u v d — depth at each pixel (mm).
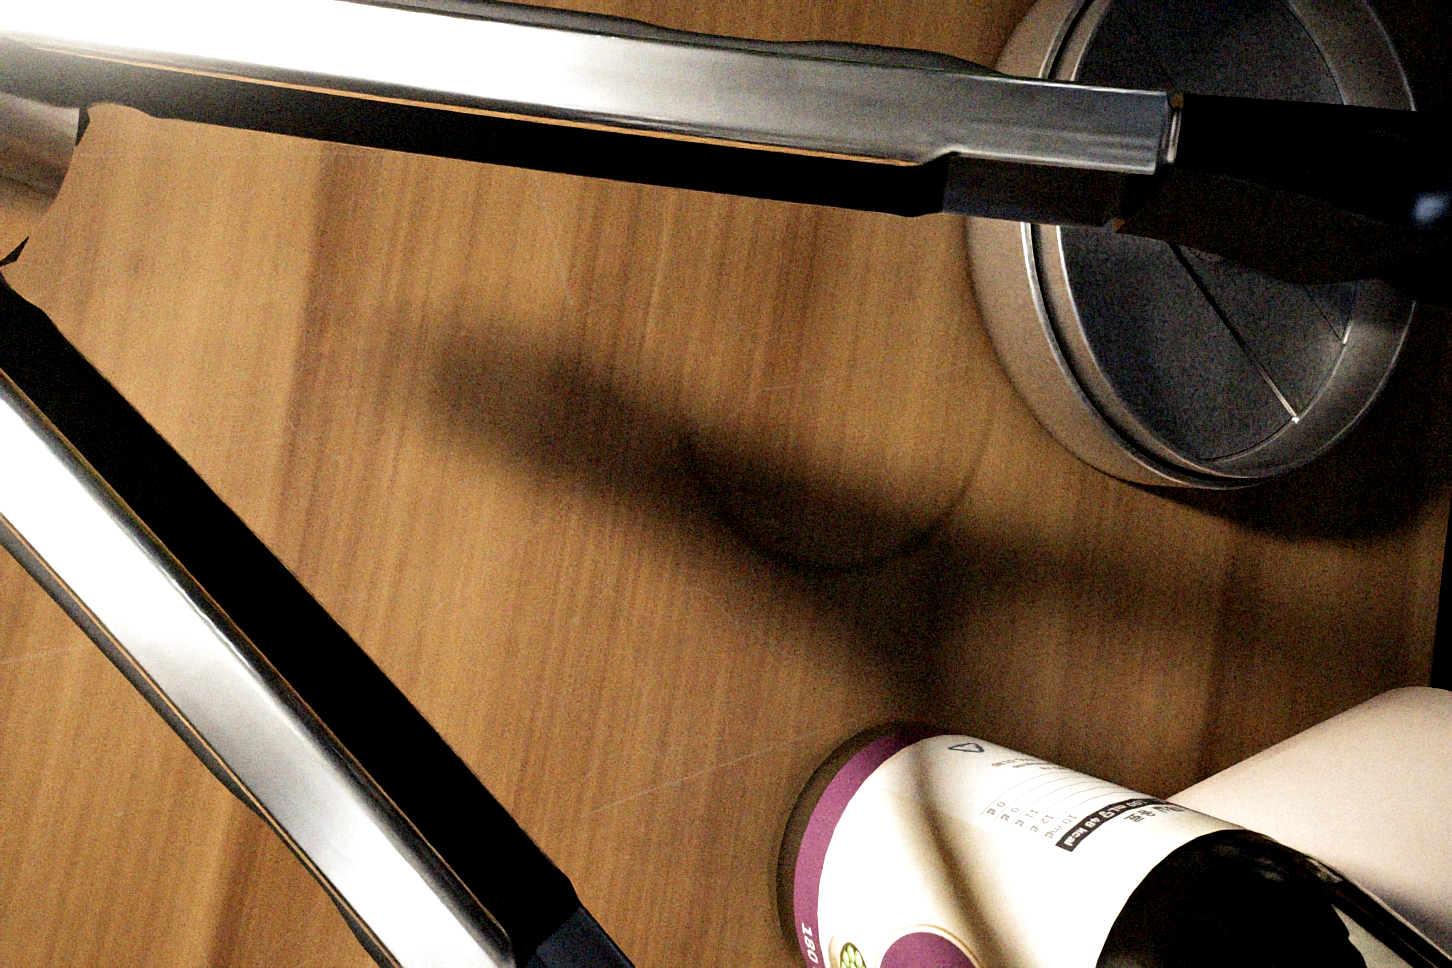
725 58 98
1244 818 266
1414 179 93
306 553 199
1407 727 286
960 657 270
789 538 246
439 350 209
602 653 226
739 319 239
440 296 209
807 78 98
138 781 188
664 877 233
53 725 182
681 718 234
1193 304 288
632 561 228
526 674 218
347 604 202
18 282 179
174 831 190
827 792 233
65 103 116
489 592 214
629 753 229
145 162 187
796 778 248
